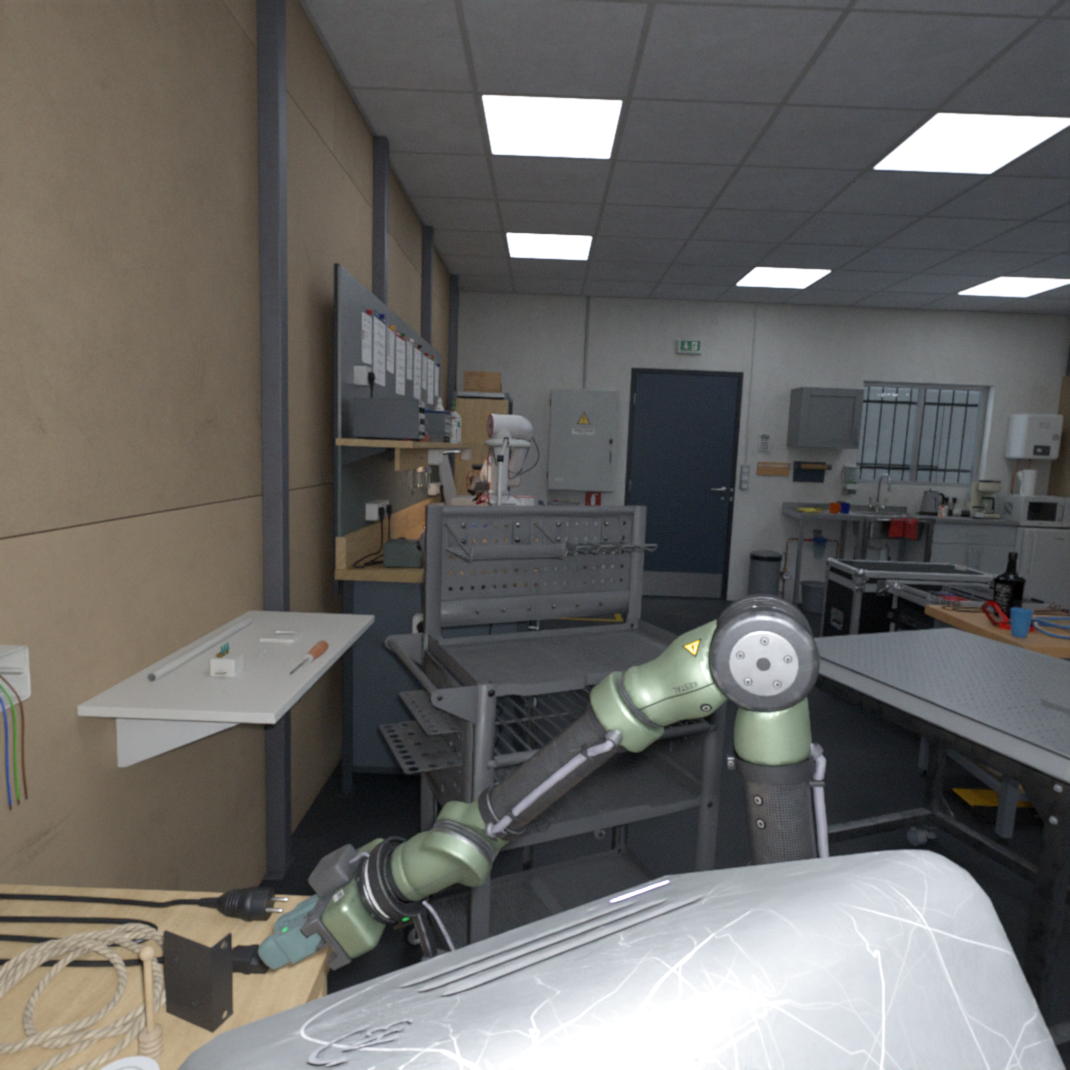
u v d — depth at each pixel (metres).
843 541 6.551
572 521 1.965
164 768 1.583
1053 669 2.055
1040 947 1.500
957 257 4.692
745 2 2.134
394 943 1.941
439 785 1.710
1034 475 6.102
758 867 0.110
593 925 0.096
